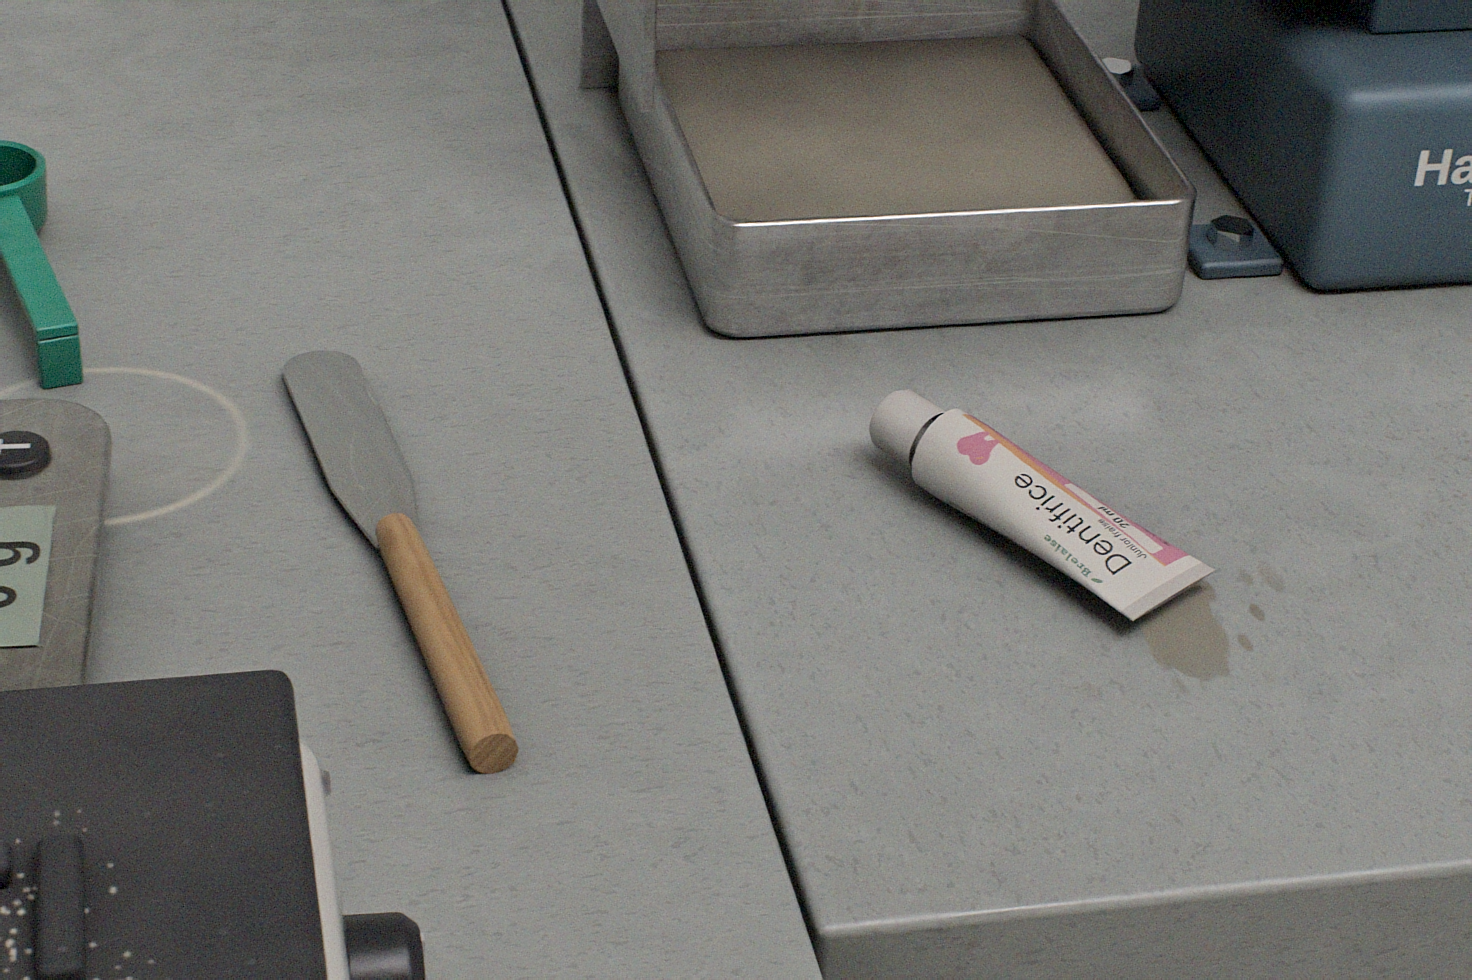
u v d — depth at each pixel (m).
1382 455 0.801
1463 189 0.864
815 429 0.799
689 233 0.851
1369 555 0.757
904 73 0.950
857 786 0.665
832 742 0.679
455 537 0.745
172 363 0.813
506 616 0.716
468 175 0.921
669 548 0.745
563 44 1.011
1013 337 0.848
